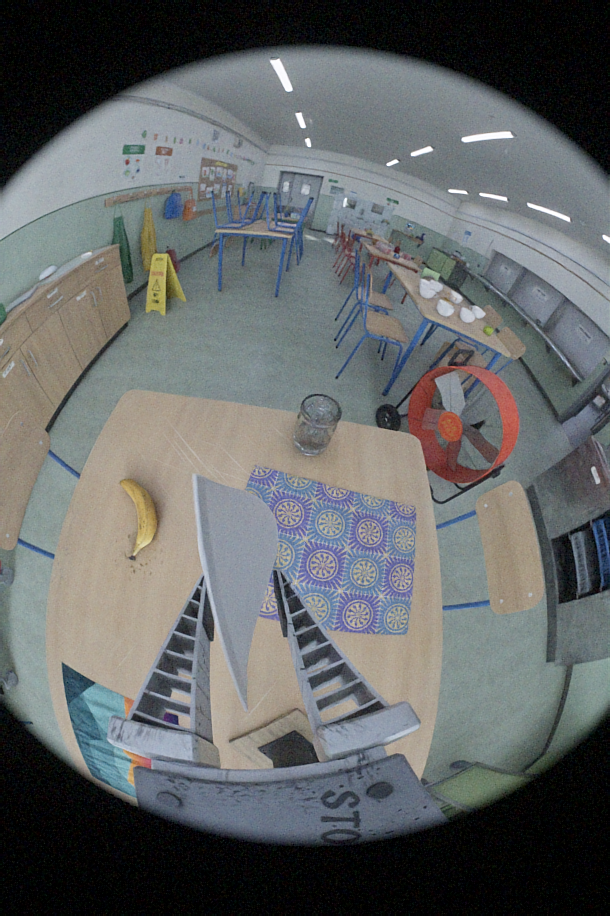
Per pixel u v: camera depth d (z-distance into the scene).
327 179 4.666
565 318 2.442
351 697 0.058
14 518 0.296
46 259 0.701
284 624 0.085
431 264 6.058
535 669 0.758
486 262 4.212
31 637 0.395
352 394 1.802
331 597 0.379
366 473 0.536
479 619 1.024
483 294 4.529
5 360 0.547
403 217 5.530
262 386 1.665
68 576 0.270
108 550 0.329
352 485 0.513
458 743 0.486
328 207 5.550
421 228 5.741
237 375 1.680
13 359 0.611
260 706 0.244
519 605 0.394
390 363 2.163
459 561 1.228
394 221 5.718
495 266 4.053
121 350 1.621
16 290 0.558
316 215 5.820
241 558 0.064
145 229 1.675
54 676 0.123
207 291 2.373
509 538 0.504
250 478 0.474
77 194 0.539
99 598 0.275
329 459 0.537
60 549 0.289
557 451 2.227
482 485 1.592
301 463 0.518
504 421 0.917
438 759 0.421
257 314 2.207
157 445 0.468
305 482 0.494
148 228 1.725
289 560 0.404
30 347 0.729
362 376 1.952
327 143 2.993
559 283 2.255
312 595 0.376
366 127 1.611
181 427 0.504
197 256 3.157
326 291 2.873
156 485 0.422
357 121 1.432
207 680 0.059
